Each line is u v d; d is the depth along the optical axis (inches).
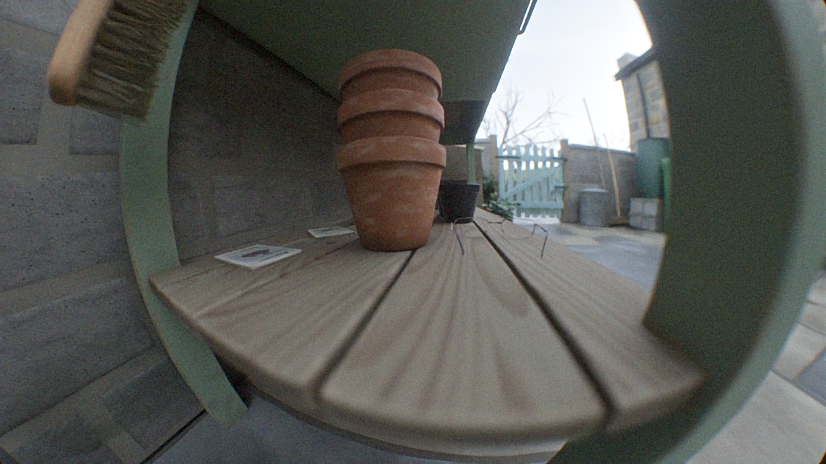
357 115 7.40
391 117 7.39
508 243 9.92
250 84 10.99
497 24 9.39
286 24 8.21
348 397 2.00
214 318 3.17
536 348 2.64
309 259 8.16
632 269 24.85
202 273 5.84
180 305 3.29
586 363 2.09
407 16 9.33
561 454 3.09
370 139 7.33
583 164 81.10
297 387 2.10
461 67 15.58
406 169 7.90
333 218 25.72
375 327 3.63
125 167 3.26
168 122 4.74
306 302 4.49
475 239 11.25
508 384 2.07
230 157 10.84
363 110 7.22
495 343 2.96
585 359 2.15
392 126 7.54
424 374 2.44
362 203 8.62
